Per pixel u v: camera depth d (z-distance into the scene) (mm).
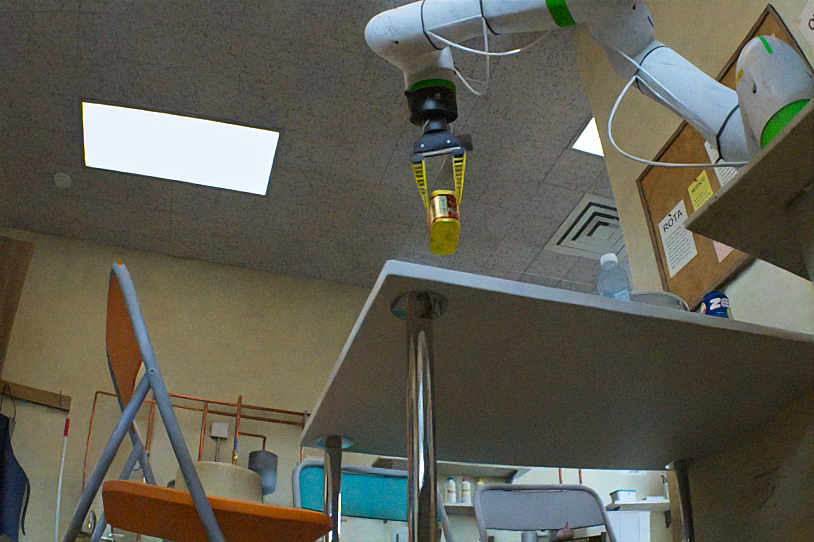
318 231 4369
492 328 1108
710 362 1243
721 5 1945
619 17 1084
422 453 897
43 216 4154
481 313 1069
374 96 3436
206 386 4155
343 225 4321
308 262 4655
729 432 1603
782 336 1176
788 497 1397
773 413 1519
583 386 1308
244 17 2986
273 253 4563
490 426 1471
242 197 4076
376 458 4250
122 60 3139
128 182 3923
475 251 4566
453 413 1404
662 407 1421
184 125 3545
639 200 2368
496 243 4493
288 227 4330
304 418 4173
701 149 2009
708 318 1130
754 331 1155
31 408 3659
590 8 1080
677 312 1112
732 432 1606
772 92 750
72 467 3571
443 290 1012
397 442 1547
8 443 3392
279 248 4517
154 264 4490
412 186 4022
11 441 3488
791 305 1550
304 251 4548
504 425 1468
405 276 982
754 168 675
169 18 2950
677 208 2106
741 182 695
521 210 4211
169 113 3456
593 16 1098
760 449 1560
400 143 3724
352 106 3492
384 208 4189
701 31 2064
